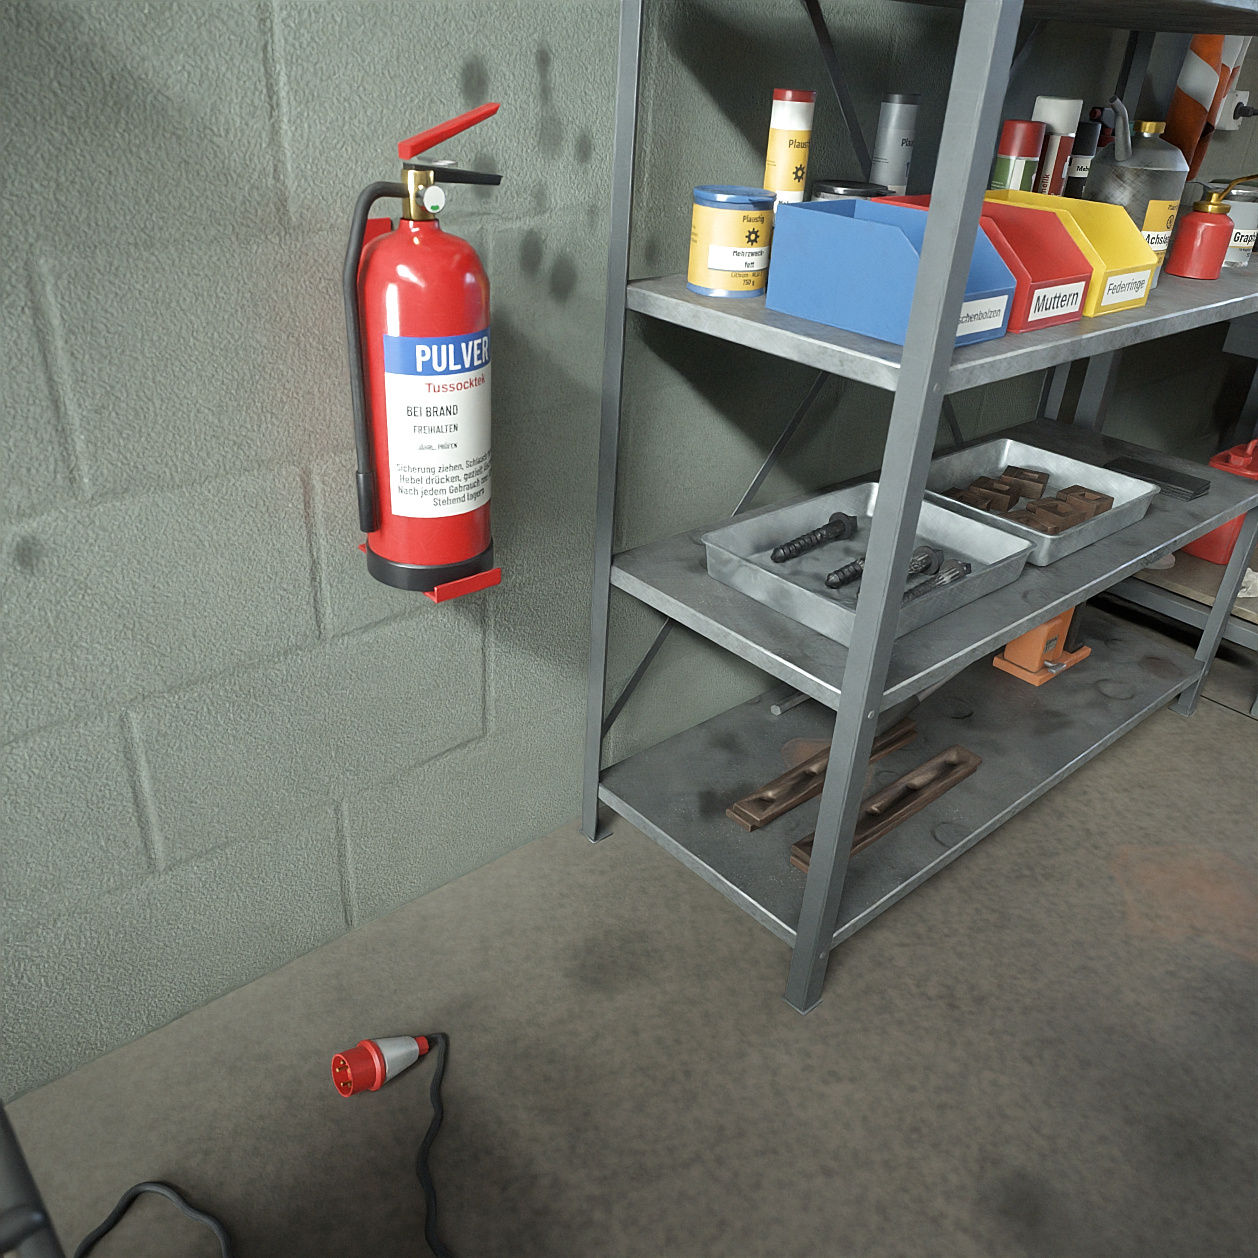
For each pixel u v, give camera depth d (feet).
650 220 4.707
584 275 4.586
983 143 3.195
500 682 5.241
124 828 4.167
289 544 4.153
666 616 5.906
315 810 4.779
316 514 4.180
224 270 3.572
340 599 4.416
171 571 3.873
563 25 4.043
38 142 3.074
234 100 3.380
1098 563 5.469
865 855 5.366
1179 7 4.036
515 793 5.651
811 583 5.060
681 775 5.867
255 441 3.889
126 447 3.590
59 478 3.485
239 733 4.347
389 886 5.294
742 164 4.938
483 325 3.719
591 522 5.218
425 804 5.232
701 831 5.460
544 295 4.488
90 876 4.151
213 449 3.796
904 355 3.553
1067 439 7.264
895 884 5.190
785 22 4.767
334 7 3.468
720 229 4.275
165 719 4.097
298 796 4.683
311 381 3.942
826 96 5.123
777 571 5.155
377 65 3.637
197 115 3.326
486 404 3.874
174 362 3.583
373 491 3.863
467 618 4.928
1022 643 6.916
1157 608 7.819
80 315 3.333
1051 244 4.394
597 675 5.445
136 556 3.764
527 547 5.001
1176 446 10.027
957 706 6.651
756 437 5.805
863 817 5.465
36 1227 2.030
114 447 3.563
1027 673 6.935
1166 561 8.020
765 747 6.146
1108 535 5.806
